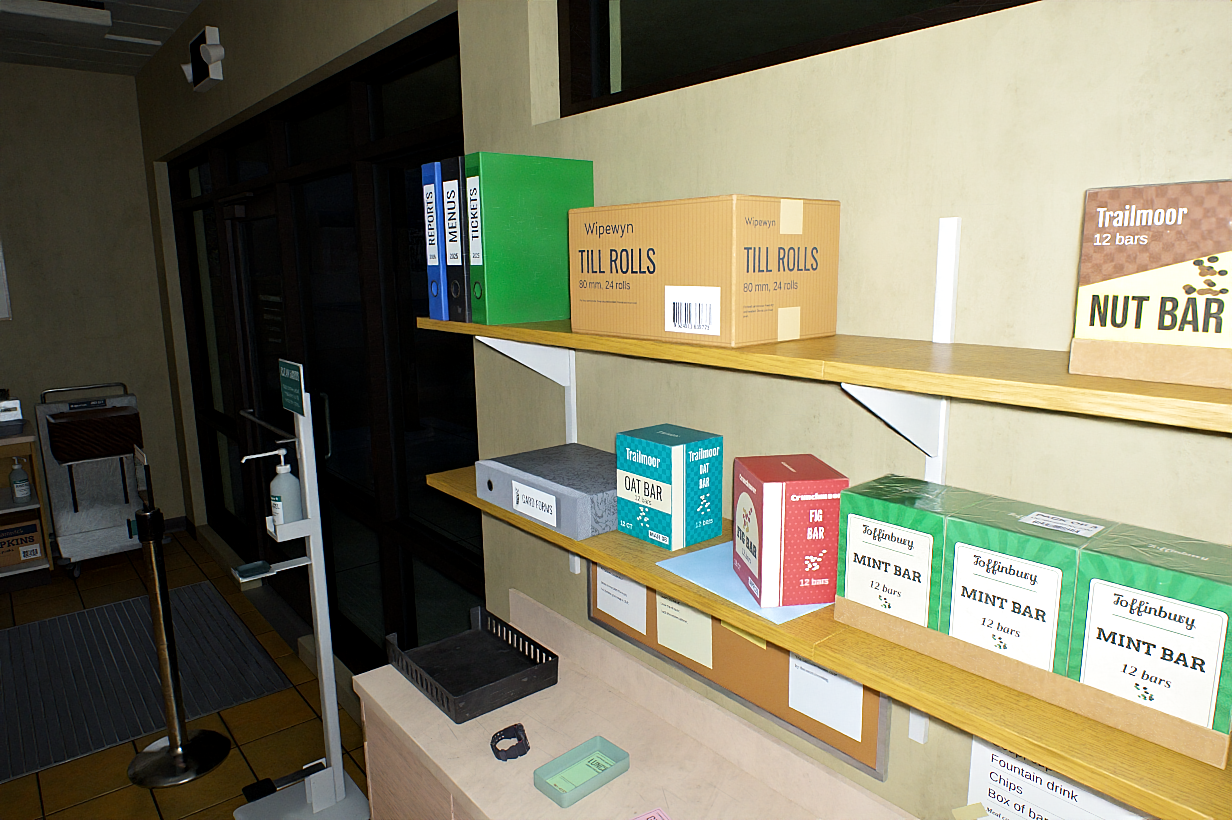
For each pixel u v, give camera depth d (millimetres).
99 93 4868
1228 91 781
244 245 4127
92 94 4846
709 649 1468
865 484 995
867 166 1102
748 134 1257
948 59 995
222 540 4996
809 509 1017
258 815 2625
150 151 4874
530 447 1880
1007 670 837
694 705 1513
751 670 1391
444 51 2230
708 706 1482
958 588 869
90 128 4863
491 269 1412
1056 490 961
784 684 1334
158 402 5306
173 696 2868
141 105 4917
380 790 1765
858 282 1137
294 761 2924
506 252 1427
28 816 2636
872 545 946
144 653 3754
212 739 3003
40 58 4485
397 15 2124
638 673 1638
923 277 1059
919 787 1165
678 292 1060
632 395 1563
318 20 2550
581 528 1299
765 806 1335
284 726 3148
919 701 837
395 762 1666
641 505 1288
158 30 4009
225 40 3367
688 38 3536
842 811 1264
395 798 1696
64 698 3365
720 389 1376
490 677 1757
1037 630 808
